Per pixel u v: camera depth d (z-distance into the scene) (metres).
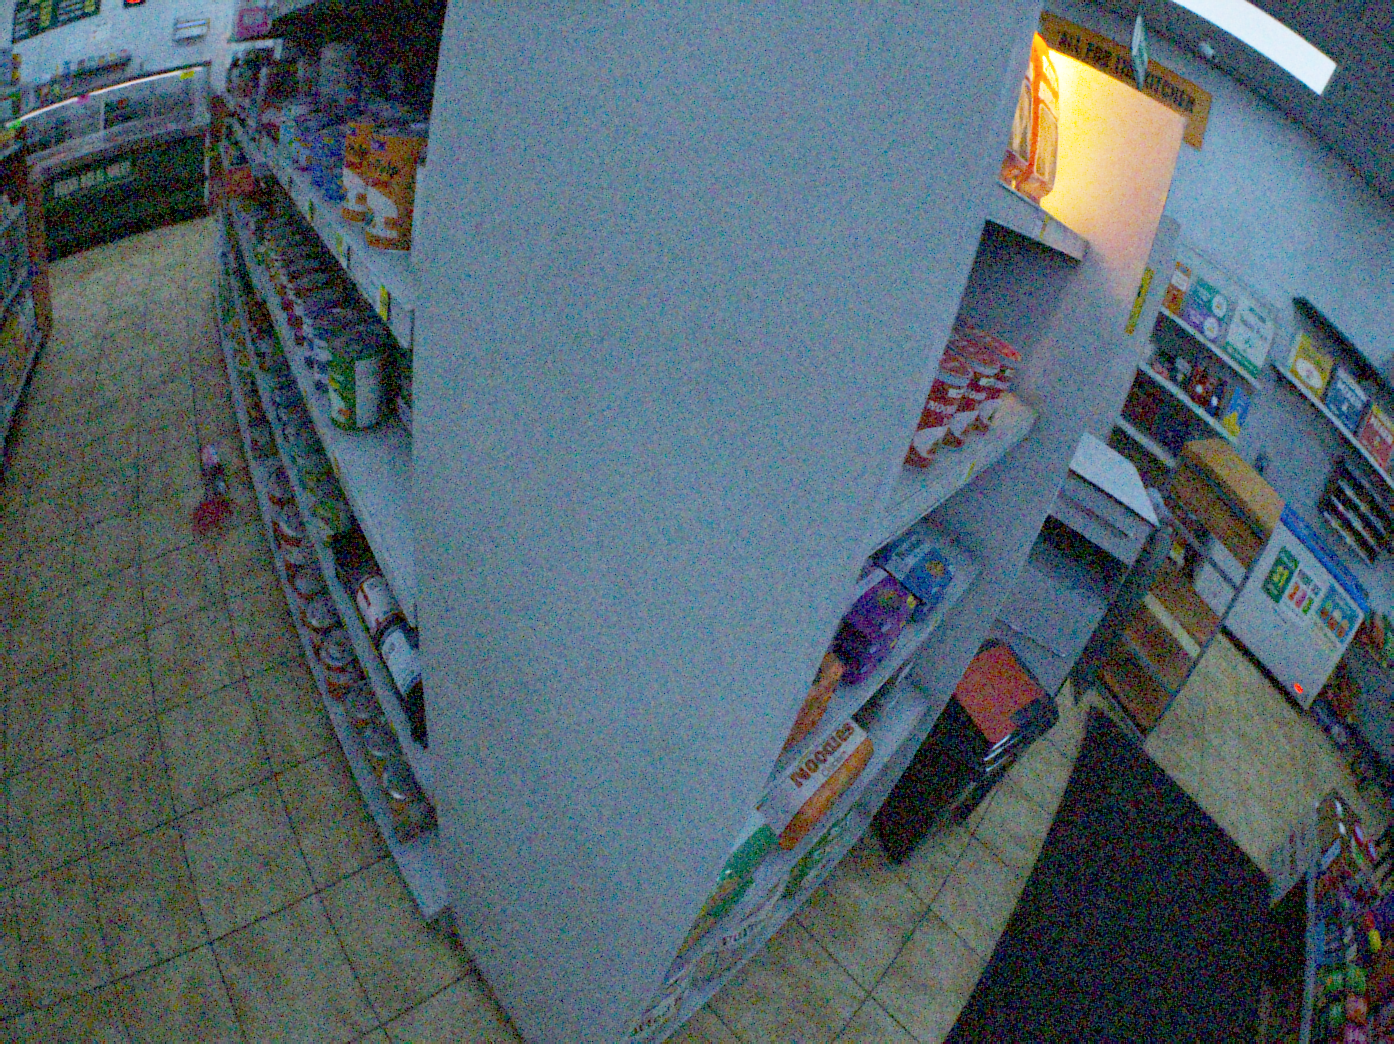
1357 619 2.083
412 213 0.585
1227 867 1.562
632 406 0.315
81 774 0.956
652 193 0.271
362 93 0.838
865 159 0.195
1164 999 1.166
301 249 1.117
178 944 0.832
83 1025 0.555
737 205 0.240
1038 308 0.927
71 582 1.319
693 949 0.779
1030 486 1.012
